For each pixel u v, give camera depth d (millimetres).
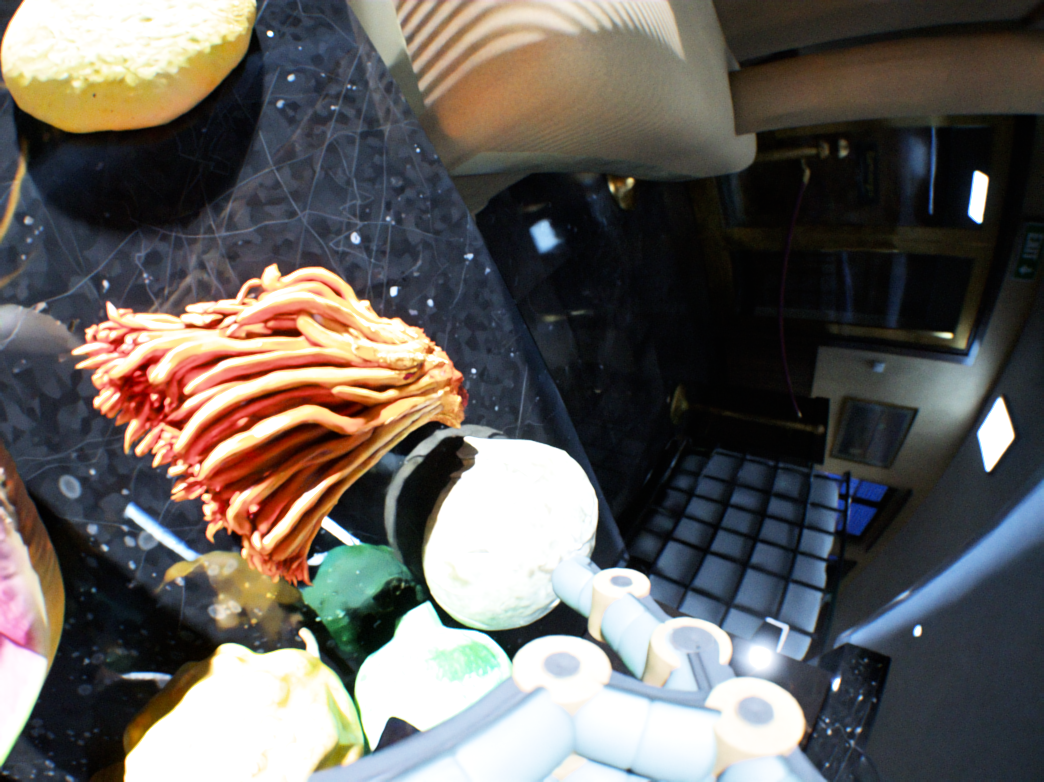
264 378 60
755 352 2420
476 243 124
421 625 112
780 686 147
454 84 89
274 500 66
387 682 85
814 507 1283
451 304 121
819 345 1937
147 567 62
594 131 122
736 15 144
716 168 252
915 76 64
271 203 74
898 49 63
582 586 85
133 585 58
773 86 131
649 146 162
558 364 1203
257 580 86
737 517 1466
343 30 69
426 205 107
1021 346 696
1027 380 650
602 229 1279
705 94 120
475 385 135
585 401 1353
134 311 56
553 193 1059
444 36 78
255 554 64
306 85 69
